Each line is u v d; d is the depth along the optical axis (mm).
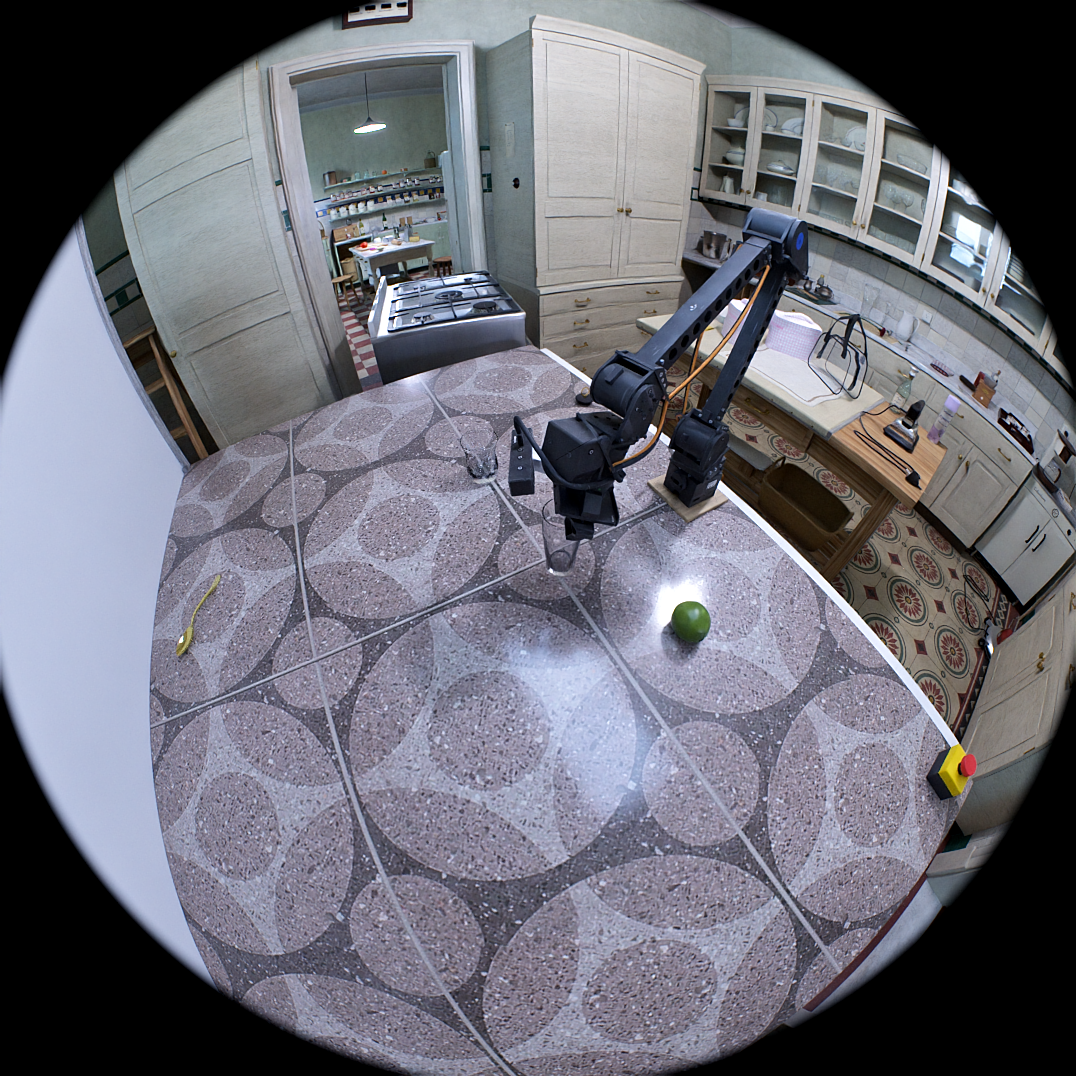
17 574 236
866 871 312
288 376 1561
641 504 800
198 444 1380
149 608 601
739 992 235
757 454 1672
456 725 519
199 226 880
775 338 1341
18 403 244
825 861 343
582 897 362
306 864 367
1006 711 699
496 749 496
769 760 460
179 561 712
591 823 427
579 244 1859
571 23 791
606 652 591
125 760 352
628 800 445
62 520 377
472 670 575
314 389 1686
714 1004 229
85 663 353
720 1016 211
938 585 1519
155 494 747
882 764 419
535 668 577
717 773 458
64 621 331
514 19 934
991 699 860
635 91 1223
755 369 1228
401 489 842
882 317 1867
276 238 1114
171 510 815
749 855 375
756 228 422
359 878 366
